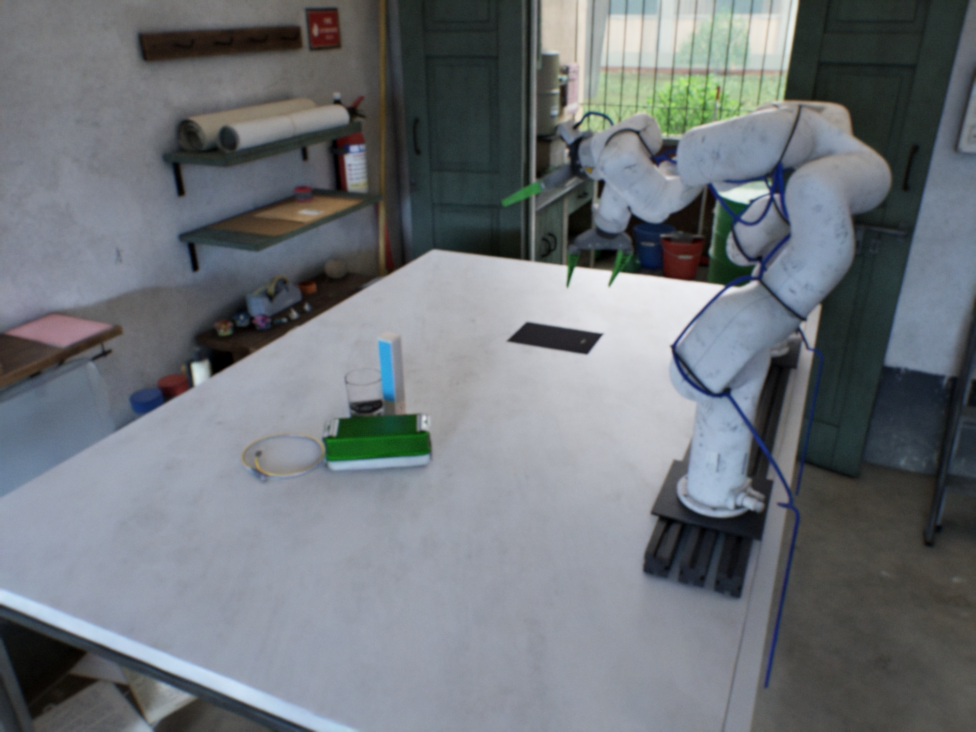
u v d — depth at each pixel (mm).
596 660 1059
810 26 2555
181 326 2429
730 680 1027
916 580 2494
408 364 1924
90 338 1861
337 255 3138
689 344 1128
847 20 2492
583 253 4795
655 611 1143
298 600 1170
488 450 1553
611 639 1093
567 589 1186
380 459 1487
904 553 2615
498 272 2568
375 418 1530
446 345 2028
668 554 1197
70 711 2062
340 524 1338
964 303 2751
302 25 2717
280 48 2608
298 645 1088
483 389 1797
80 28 1958
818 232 979
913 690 2102
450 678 1033
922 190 2527
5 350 1800
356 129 2715
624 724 966
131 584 1206
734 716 980
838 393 2944
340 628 1117
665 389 1789
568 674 1038
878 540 2677
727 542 1223
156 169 2242
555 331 2105
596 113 1351
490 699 1002
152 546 1289
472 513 1363
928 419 2961
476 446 1567
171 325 2391
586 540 1293
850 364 2877
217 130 2290
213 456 1542
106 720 2034
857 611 2370
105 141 2074
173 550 1279
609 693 1009
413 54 3072
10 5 1792
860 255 2718
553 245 4109
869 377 2841
